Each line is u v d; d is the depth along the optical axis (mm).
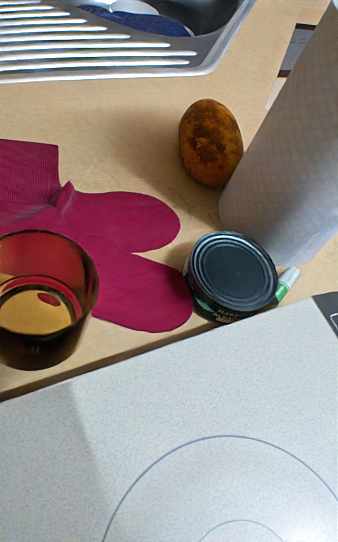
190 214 457
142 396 273
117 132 492
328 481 277
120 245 406
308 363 322
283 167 367
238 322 323
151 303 383
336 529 260
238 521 249
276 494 264
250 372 304
